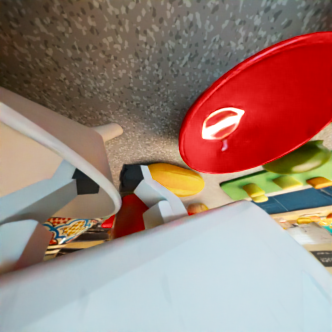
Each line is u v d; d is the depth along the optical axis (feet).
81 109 0.315
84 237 2.058
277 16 0.205
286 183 0.708
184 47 0.229
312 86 0.210
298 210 3.481
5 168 0.204
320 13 0.206
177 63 0.249
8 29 0.194
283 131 0.313
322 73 0.183
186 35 0.216
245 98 0.293
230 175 0.744
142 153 0.491
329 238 7.908
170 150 0.489
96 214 0.206
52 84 0.263
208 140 0.425
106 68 0.247
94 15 0.189
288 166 0.424
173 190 0.505
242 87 0.257
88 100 0.297
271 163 0.467
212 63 0.254
